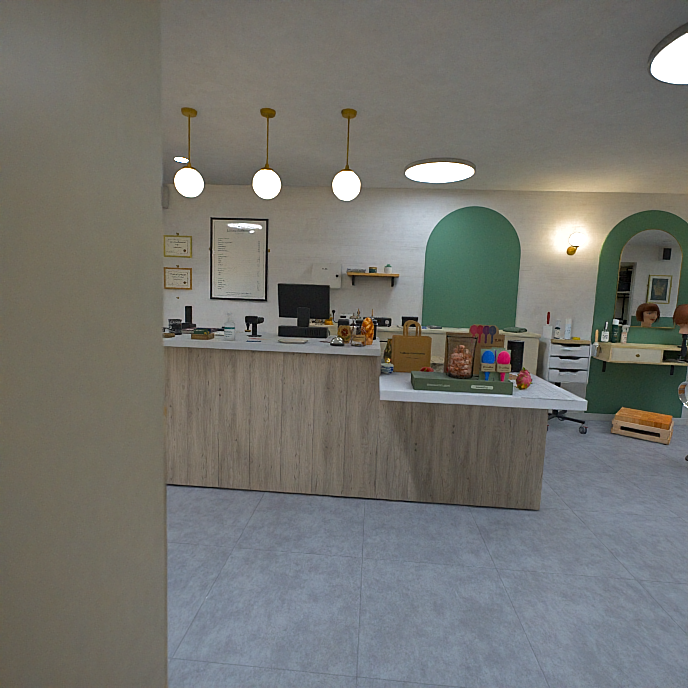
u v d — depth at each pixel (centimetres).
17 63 30.9
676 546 208.6
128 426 47.2
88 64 38.3
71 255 37.2
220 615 153.3
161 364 54.0
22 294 32.2
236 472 248.8
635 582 180.2
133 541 49.3
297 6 161.5
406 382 220.0
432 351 395.4
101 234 41.1
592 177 364.0
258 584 170.3
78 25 36.8
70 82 36.2
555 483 276.4
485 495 239.2
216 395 244.9
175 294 451.2
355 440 241.5
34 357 33.6
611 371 424.1
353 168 363.7
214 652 137.5
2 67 29.7
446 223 421.3
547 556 196.4
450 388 201.5
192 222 442.0
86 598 41.3
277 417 243.5
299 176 394.7
